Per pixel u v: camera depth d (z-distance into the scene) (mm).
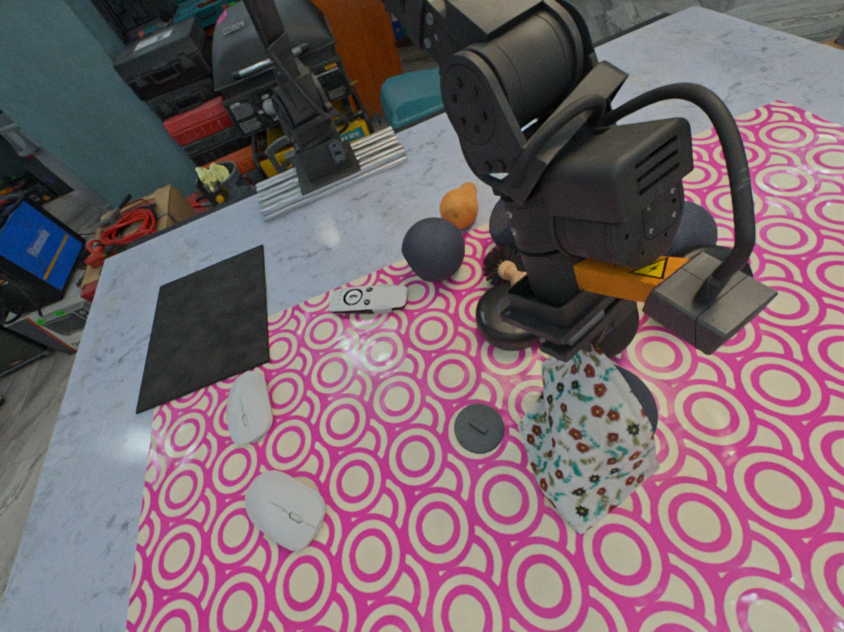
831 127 577
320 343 590
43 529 528
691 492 369
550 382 404
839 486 344
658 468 382
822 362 403
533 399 458
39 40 1559
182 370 622
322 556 419
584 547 366
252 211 856
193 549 459
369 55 2230
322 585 403
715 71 723
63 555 498
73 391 670
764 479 360
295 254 730
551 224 234
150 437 570
